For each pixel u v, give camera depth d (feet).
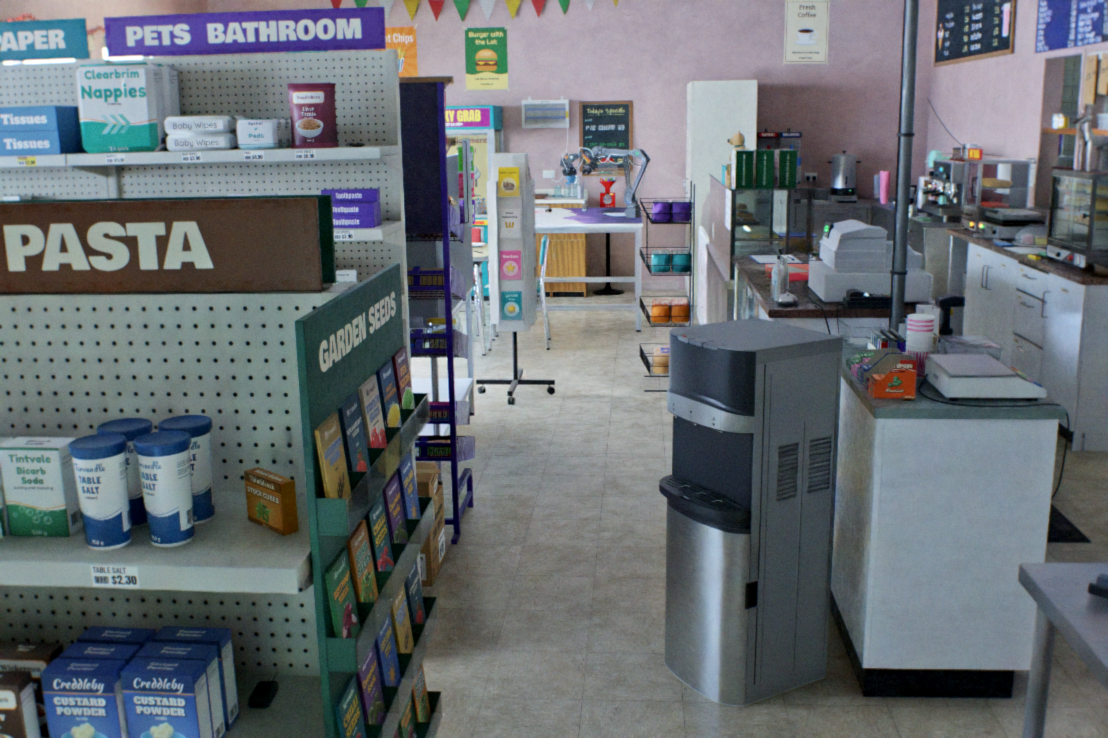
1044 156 24.474
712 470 10.467
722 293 20.286
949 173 26.628
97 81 10.652
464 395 19.501
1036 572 6.514
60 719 4.597
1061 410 9.652
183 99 11.406
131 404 5.197
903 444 9.874
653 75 34.427
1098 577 6.171
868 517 10.212
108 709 4.574
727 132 31.658
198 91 11.374
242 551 4.503
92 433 5.248
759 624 10.254
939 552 10.078
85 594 5.453
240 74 11.299
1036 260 19.595
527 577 13.449
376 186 11.453
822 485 10.329
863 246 13.886
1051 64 24.011
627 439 19.188
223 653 4.879
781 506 10.101
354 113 11.298
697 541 10.331
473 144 35.226
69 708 4.582
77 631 5.505
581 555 14.105
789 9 33.633
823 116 34.287
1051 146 24.412
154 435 4.597
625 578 13.372
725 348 9.688
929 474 9.917
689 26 33.999
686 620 10.653
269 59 11.240
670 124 34.729
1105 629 5.759
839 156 33.250
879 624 10.288
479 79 34.882
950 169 26.568
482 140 35.174
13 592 5.486
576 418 20.590
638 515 15.498
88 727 4.599
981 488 9.908
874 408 9.802
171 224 4.965
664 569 13.619
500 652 11.546
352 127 11.333
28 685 4.622
